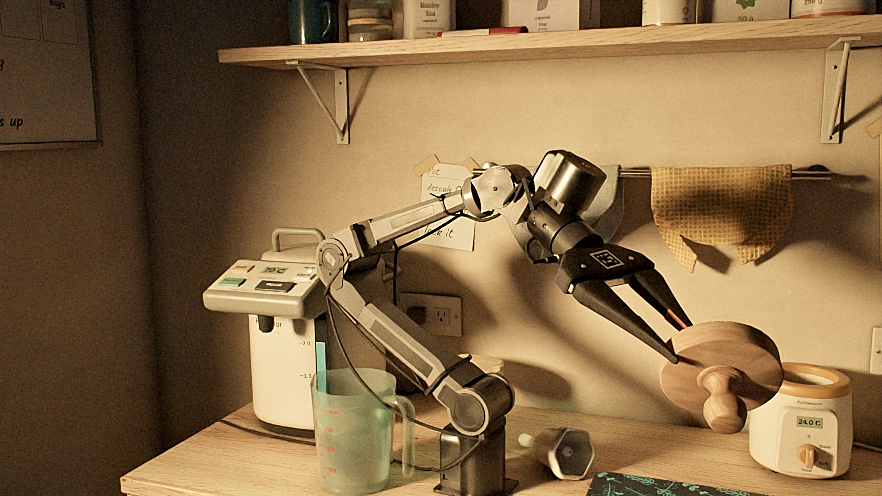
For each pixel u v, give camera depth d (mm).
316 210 1472
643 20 1079
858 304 1166
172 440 1684
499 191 952
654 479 1071
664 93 1219
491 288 1370
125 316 1575
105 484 1544
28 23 1317
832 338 1186
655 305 853
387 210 1420
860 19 937
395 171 1403
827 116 1138
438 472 1110
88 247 1477
